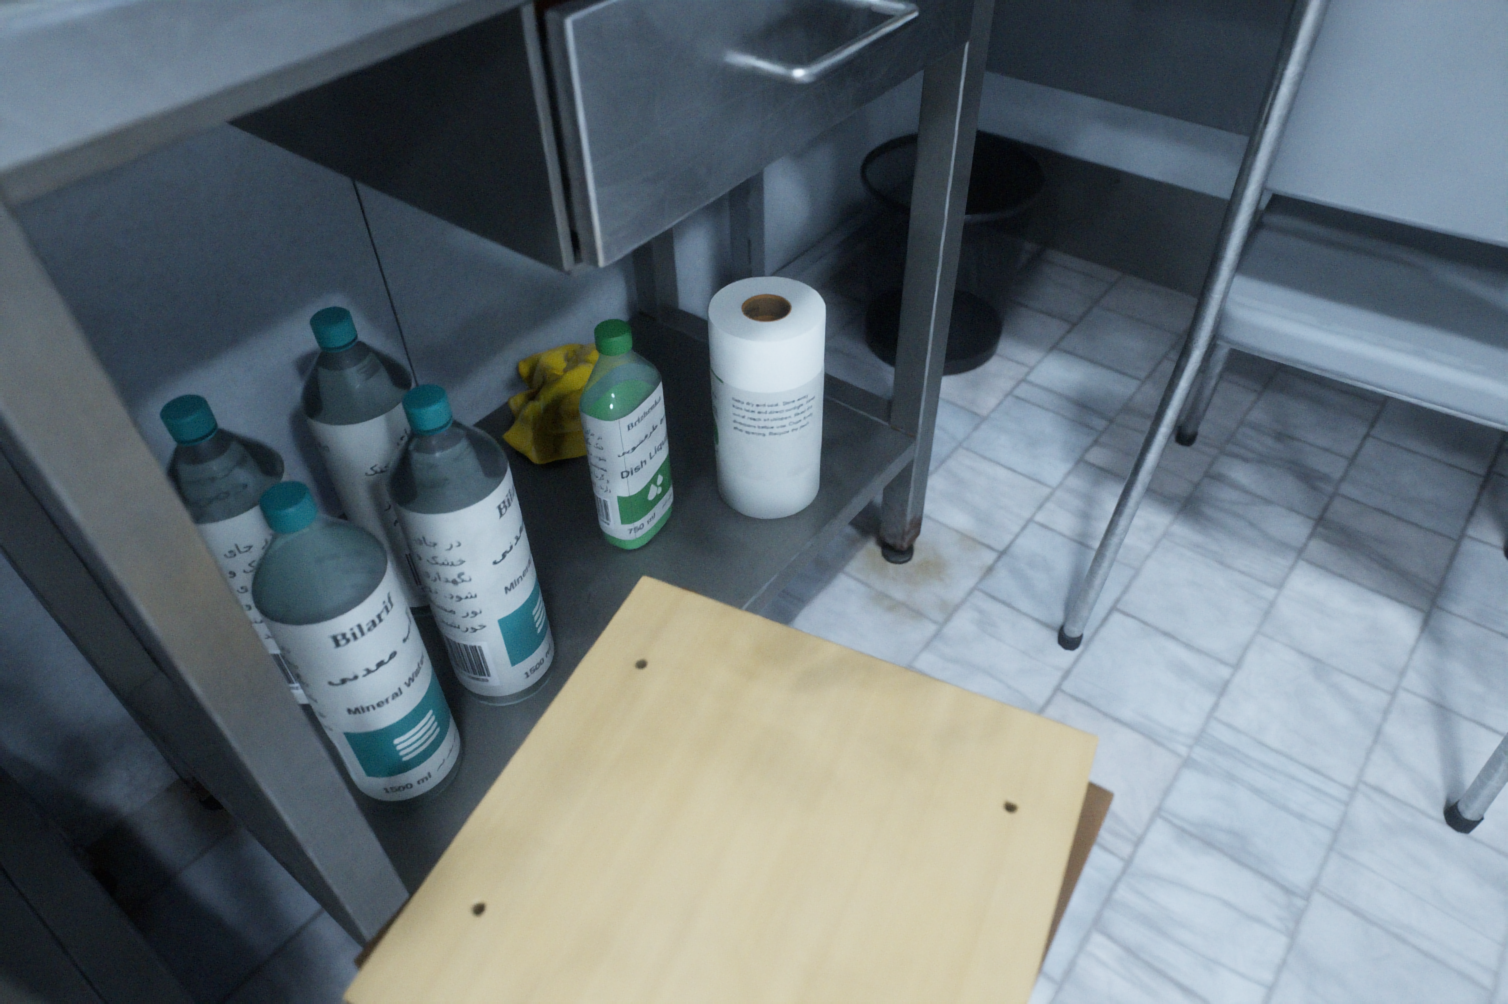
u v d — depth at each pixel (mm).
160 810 1093
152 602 463
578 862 539
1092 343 1630
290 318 982
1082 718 1136
